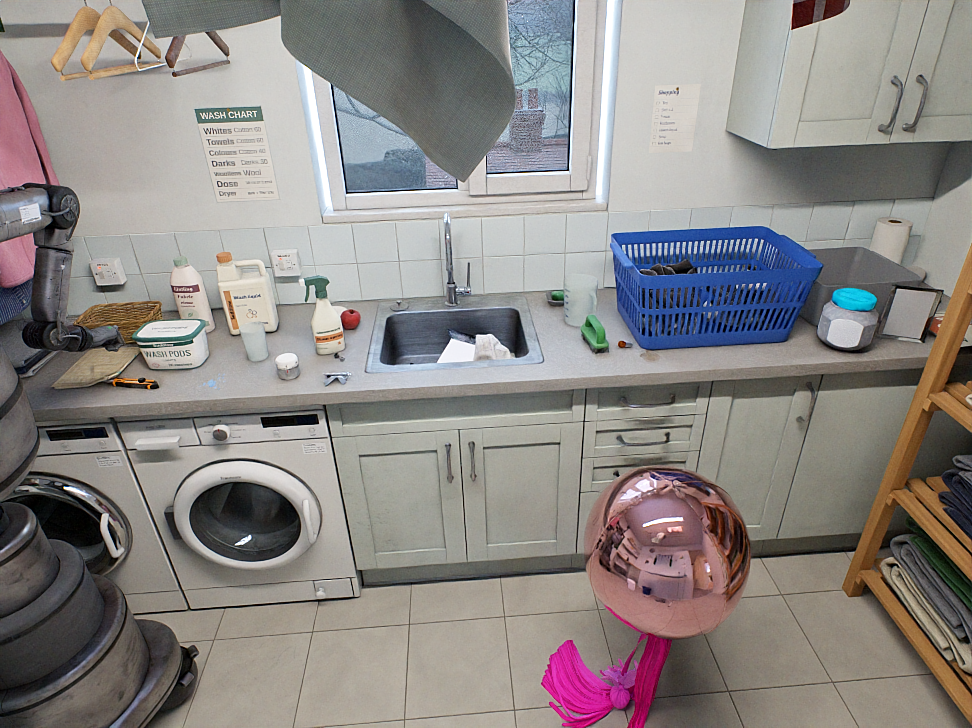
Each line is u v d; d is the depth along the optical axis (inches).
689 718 71.94
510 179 84.18
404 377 70.75
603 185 87.55
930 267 89.79
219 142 77.83
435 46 14.51
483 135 15.87
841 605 84.78
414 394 69.32
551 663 78.24
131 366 74.54
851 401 76.35
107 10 59.05
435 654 79.86
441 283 89.28
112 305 82.25
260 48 73.07
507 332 88.06
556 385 70.12
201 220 82.52
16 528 55.16
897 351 73.14
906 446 72.83
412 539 82.90
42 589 56.98
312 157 80.10
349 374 70.54
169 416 70.14
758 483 82.46
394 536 82.39
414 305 87.63
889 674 76.00
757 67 72.36
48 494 72.09
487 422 73.90
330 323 74.18
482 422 73.84
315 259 86.12
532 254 88.14
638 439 77.26
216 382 70.81
